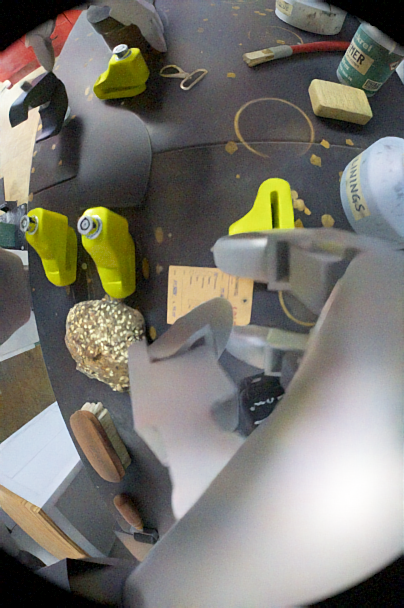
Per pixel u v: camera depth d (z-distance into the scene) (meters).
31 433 0.831
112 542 0.868
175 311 0.210
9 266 0.253
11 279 0.255
